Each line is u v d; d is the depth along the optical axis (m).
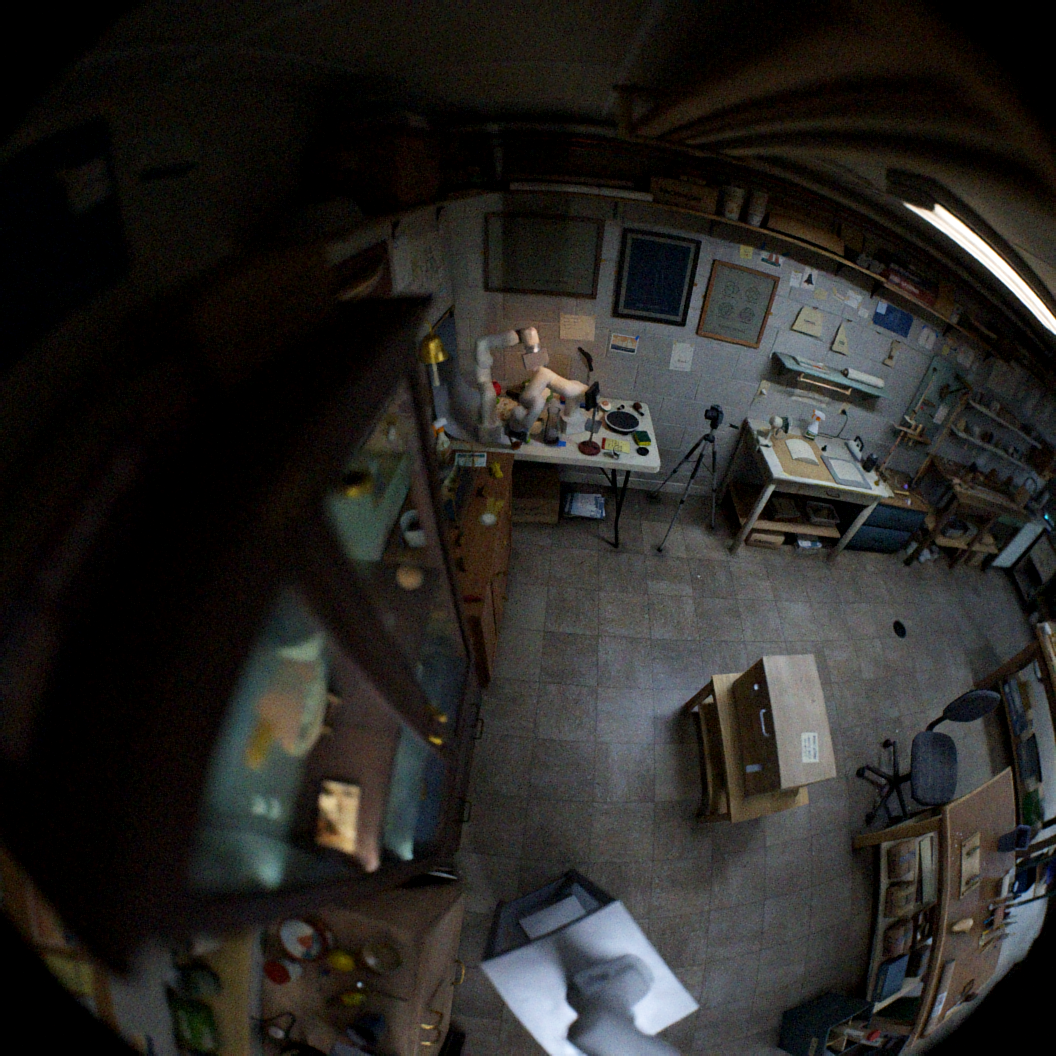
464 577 1.504
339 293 0.892
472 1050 0.671
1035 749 0.944
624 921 0.660
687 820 1.531
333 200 0.544
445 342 2.001
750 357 2.129
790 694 1.297
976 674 1.807
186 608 0.192
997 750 1.320
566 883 1.250
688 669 2.082
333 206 0.544
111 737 0.126
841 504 2.598
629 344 2.198
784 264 1.655
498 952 0.667
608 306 2.042
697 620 2.290
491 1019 0.825
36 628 0.112
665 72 0.498
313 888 0.308
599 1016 0.316
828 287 1.675
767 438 2.201
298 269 0.390
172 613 0.188
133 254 0.307
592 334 2.177
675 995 0.483
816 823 1.413
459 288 2.029
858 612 2.294
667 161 1.356
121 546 0.202
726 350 2.127
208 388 0.340
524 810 1.589
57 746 0.104
